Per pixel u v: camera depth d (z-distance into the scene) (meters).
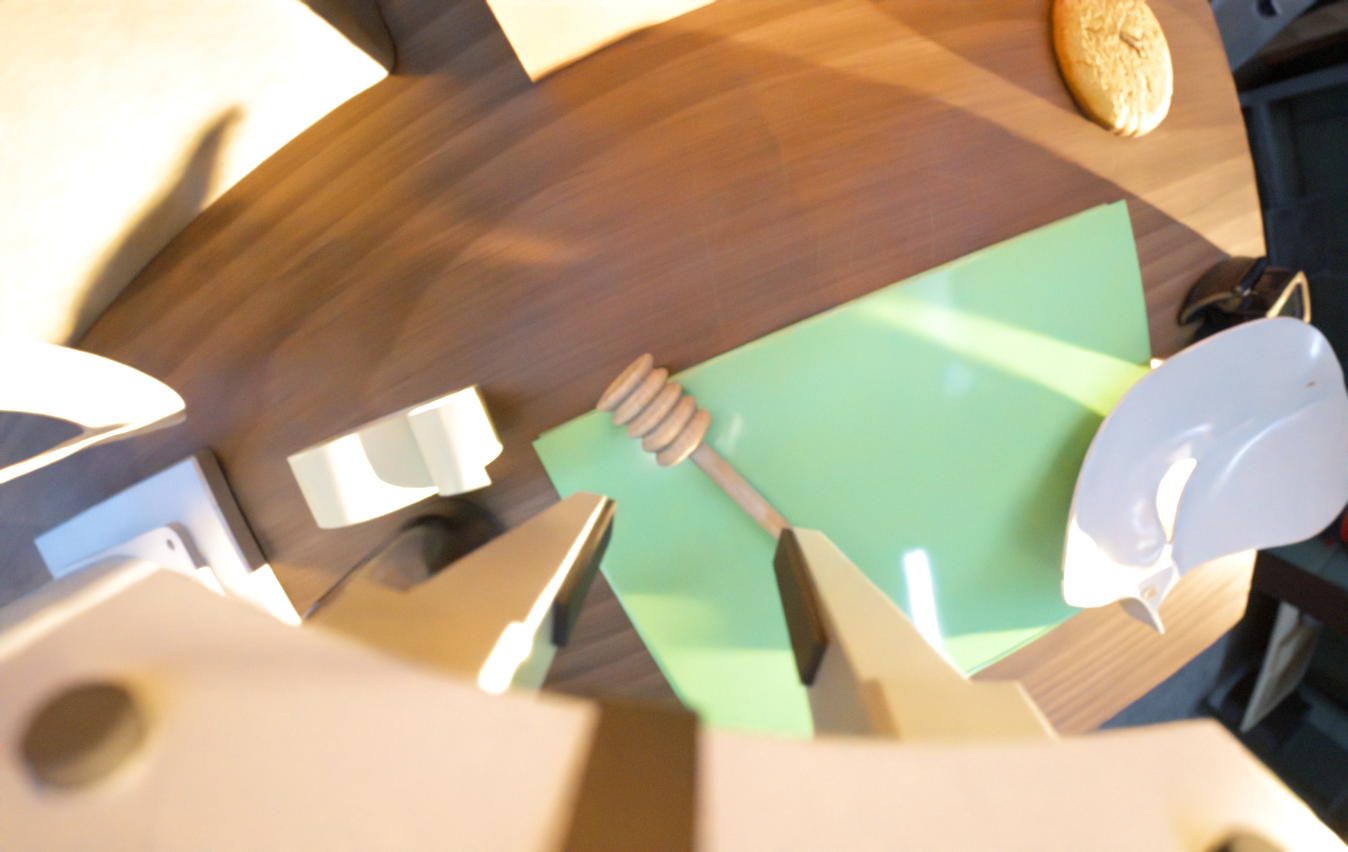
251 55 0.078
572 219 0.130
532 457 0.148
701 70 0.121
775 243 0.136
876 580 0.157
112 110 0.066
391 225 0.126
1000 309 0.135
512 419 0.144
